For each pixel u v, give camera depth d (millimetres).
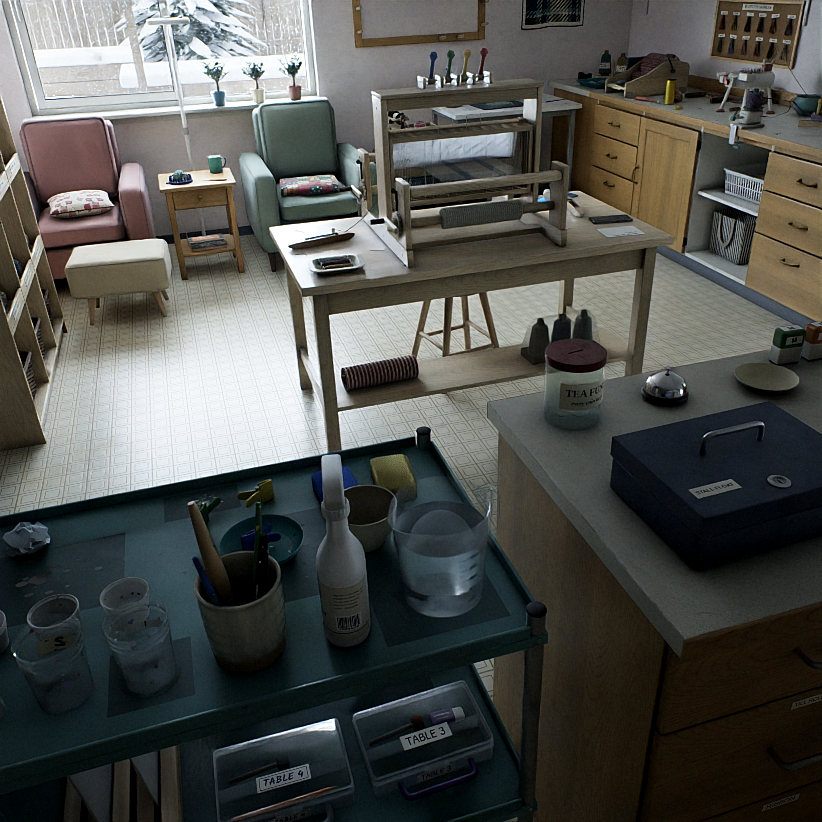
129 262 4057
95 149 4682
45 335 3725
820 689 1162
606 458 1309
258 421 3255
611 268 2955
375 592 1090
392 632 1024
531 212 2818
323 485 902
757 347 3705
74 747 869
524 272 2850
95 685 965
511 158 3013
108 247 4233
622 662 1159
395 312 4233
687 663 1033
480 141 2933
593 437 1368
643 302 3054
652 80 4860
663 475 1097
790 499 1050
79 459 3046
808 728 1203
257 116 4957
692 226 4510
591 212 3218
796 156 3653
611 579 1145
